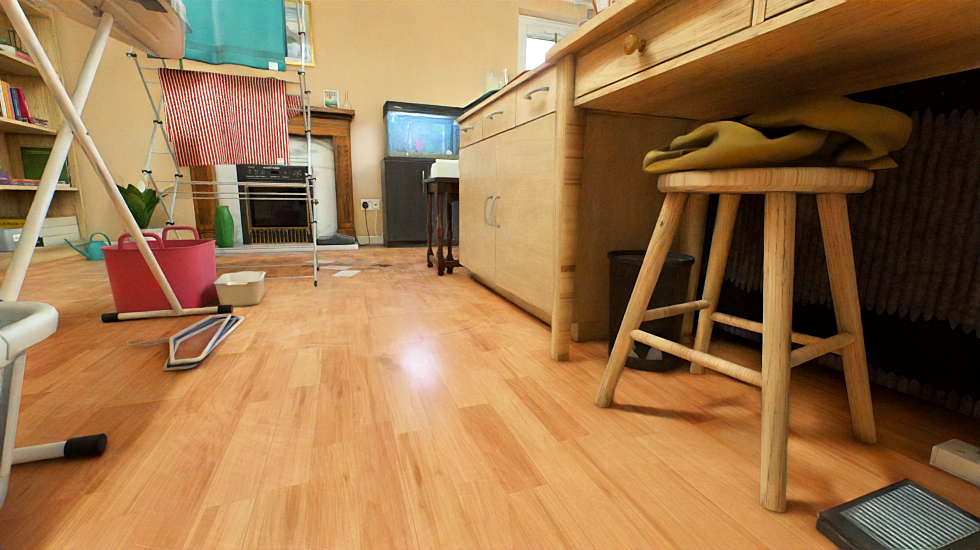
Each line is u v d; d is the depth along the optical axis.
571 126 0.899
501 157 1.445
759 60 0.585
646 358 0.977
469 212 1.838
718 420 0.741
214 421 0.719
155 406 0.768
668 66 0.632
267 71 2.975
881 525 0.463
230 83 1.619
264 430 0.693
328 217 3.263
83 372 0.910
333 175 3.224
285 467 0.600
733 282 1.082
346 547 0.464
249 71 2.937
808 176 0.525
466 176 1.855
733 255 1.076
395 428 0.704
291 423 0.716
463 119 1.841
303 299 1.575
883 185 0.772
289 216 3.152
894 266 0.764
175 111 1.571
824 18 0.448
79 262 2.361
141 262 1.296
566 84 0.884
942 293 0.703
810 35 0.495
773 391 0.534
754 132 0.568
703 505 0.534
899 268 0.756
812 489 0.566
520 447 0.654
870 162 0.534
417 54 3.312
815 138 0.528
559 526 0.497
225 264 2.350
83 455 0.618
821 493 0.559
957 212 0.682
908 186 0.738
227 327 1.185
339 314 1.380
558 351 0.997
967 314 0.676
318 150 3.158
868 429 0.671
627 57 0.716
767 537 0.485
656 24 0.649
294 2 2.951
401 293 1.691
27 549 0.457
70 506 0.520
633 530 0.493
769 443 0.532
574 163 0.918
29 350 1.033
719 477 0.589
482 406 0.782
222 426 0.704
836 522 0.477
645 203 1.132
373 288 1.778
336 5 3.057
